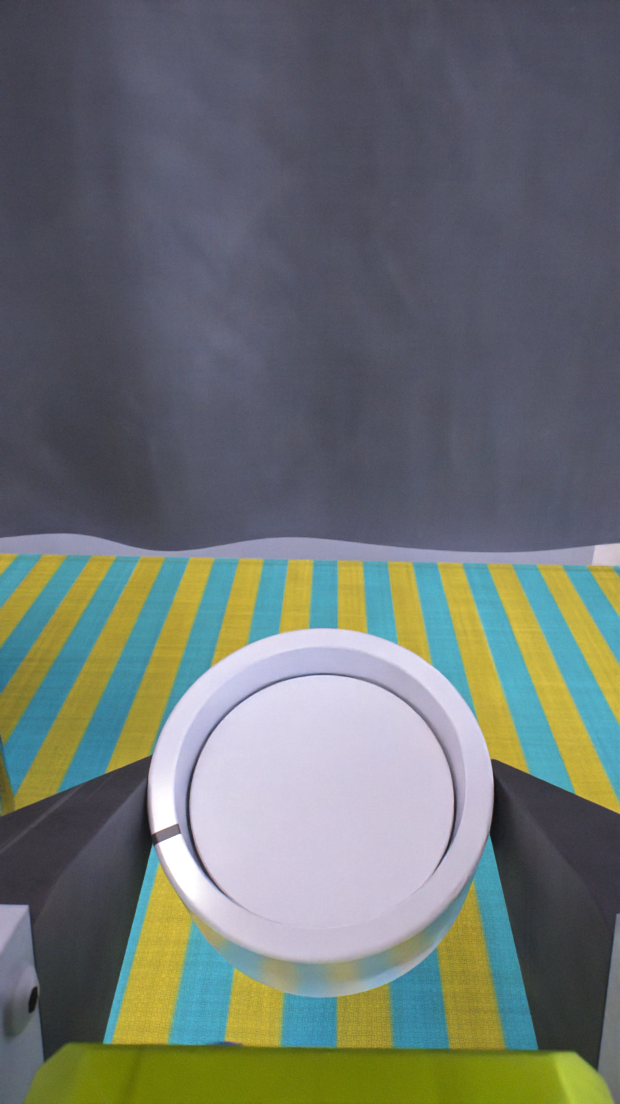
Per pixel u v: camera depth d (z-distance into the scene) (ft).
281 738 0.437
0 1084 0.220
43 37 1.108
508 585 1.353
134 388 1.321
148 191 1.186
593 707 1.040
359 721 0.442
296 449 1.440
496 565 1.423
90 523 1.503
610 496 1.464
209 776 0.423
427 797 0.410
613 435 1.407
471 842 0.368
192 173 1.197
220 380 1.352
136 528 1.453
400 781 0.417
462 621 1.240
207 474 1.414
